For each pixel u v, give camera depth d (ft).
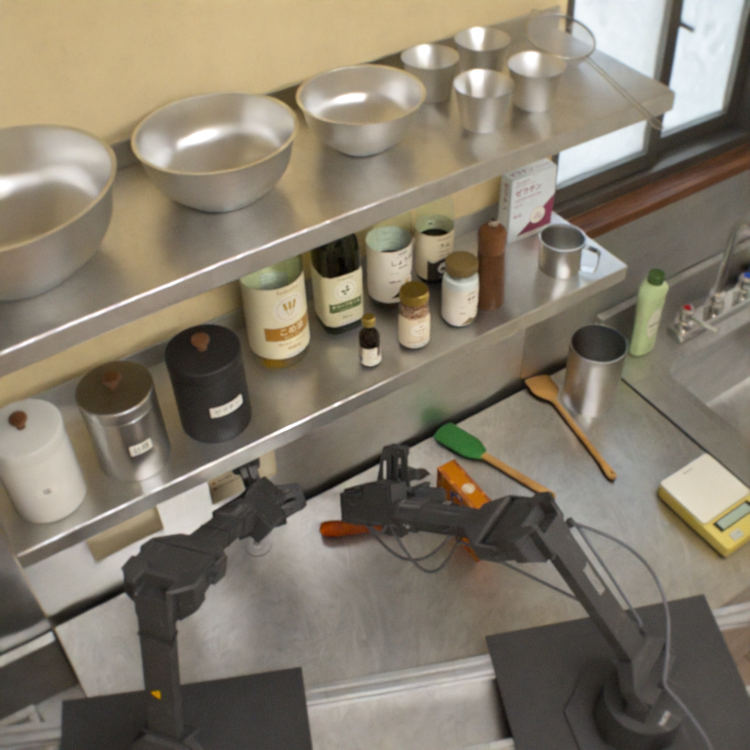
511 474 5.718
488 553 3.992
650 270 6.067
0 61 3.148
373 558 5.347
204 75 3.639
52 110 3.372
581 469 5.763
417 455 5.886
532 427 6.024
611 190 5.743
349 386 4.243
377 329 4.512
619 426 6.006
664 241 6.242
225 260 3.207
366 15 3.881
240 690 4.650
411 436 5.946
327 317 4.409
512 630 4.984
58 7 3.147
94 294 3.098
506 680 4.646
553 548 3.870
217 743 4.418
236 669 4.866
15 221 3.344
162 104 3.614
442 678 4.689
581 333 6.000
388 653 4.912
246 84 3.770
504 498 4.200
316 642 4.971
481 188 4.930
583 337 6.036
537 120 3.832
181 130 3.546
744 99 6.147
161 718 3.765
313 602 5.149
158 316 4.249
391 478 5.063
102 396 3.657
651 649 4.115
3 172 3.319
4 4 3.033
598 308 6.276
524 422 6.057
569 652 4.743
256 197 3.315
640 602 5.072
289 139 3.253
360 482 5.746
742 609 4.895
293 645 4.961
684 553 5.289
